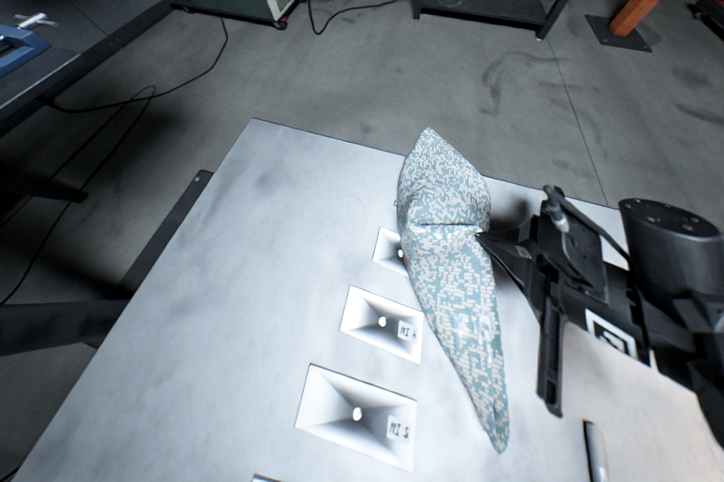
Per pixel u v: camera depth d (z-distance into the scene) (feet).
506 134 4.414
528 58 5.717
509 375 0.939
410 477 0.796
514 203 1.339
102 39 5.462
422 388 0.917
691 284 0.598
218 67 5.455
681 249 0.618
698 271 0.598
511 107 4.803
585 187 3.819
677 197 3.733
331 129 4.455
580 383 0.928
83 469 0.801
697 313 0.570
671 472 0.807
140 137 4.323
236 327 1.018
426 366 0.953
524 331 1.018
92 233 3.371
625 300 0.686
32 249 3.247
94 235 3.356
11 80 1.456
